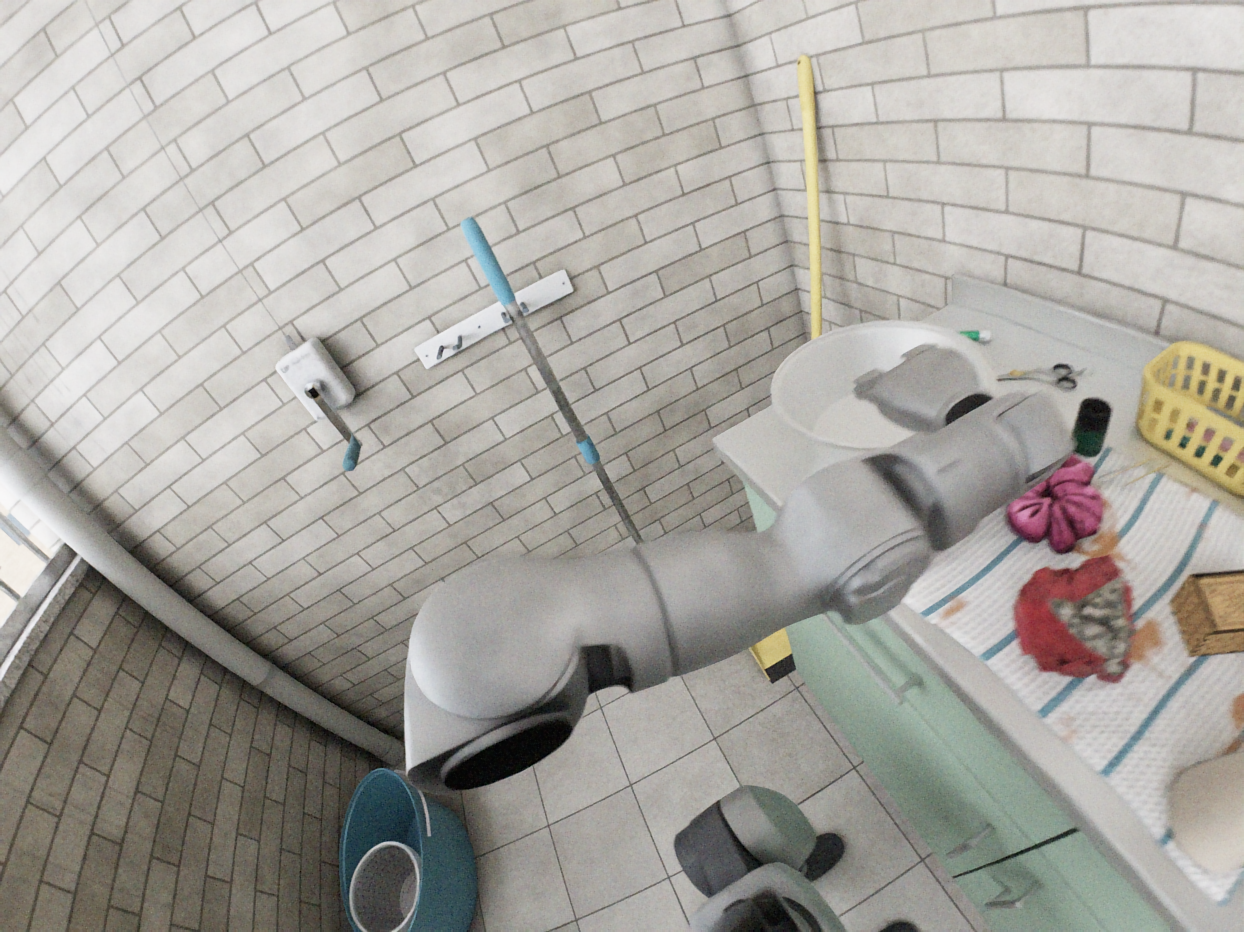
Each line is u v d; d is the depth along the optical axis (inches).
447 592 7.33
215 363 29.06
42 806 15.67
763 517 27.66
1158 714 9.37
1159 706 9.49
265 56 21.34
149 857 20.74
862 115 26.65
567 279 36.68
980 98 19.12
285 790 36.92
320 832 37.49
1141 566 12.50
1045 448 9.28
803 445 23.15
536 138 30.95
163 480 30.70
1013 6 14.62
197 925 20.51
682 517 54.83
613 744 47.64
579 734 49.67
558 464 45.22
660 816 40.47
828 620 20.68
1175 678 9.74
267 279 28.22
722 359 46.47
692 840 16.73
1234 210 11.40
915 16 19.08
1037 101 16.63
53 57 14.46
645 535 54.00
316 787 40.88
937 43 19.13
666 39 30.21
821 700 39.53
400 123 27.04
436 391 37.38
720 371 47.07
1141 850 7.39
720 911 12.77
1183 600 10.49
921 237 28.39
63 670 22.18
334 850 37.52
